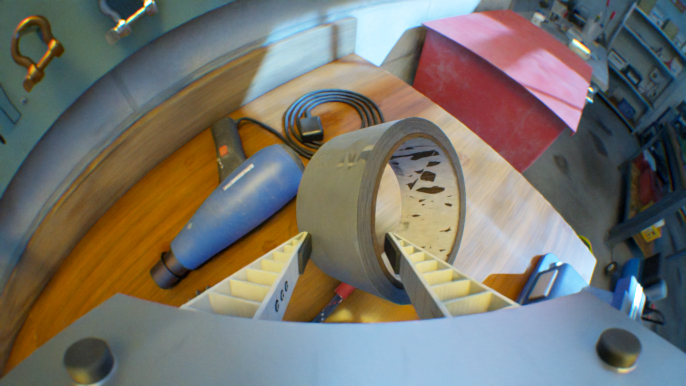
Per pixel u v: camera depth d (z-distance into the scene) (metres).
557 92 0.486
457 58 0.569
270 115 0.403
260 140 0.378
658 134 1.141
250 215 0.271
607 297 0.199
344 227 0.106
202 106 0.345
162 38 0.223
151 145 0.312
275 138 0.381
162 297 0.261
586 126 1.972
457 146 0.401
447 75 0.633
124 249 0.280
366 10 0.444
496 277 0.307
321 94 0.425
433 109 0.437
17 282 0.140
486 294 0.063
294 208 0.332
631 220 1.156
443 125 0.420
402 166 0.180
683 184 0.654
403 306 0.287
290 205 0.333
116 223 0.296
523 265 0.317
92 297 0.237
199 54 0.289
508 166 0.394
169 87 0.289
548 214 0.358
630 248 1.349
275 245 0.308
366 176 0.102
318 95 0.424
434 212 0.176
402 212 0.198
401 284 0.122
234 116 0.400
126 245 0.283
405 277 0.094
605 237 1.367
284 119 0.400
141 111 0.275
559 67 0.575
